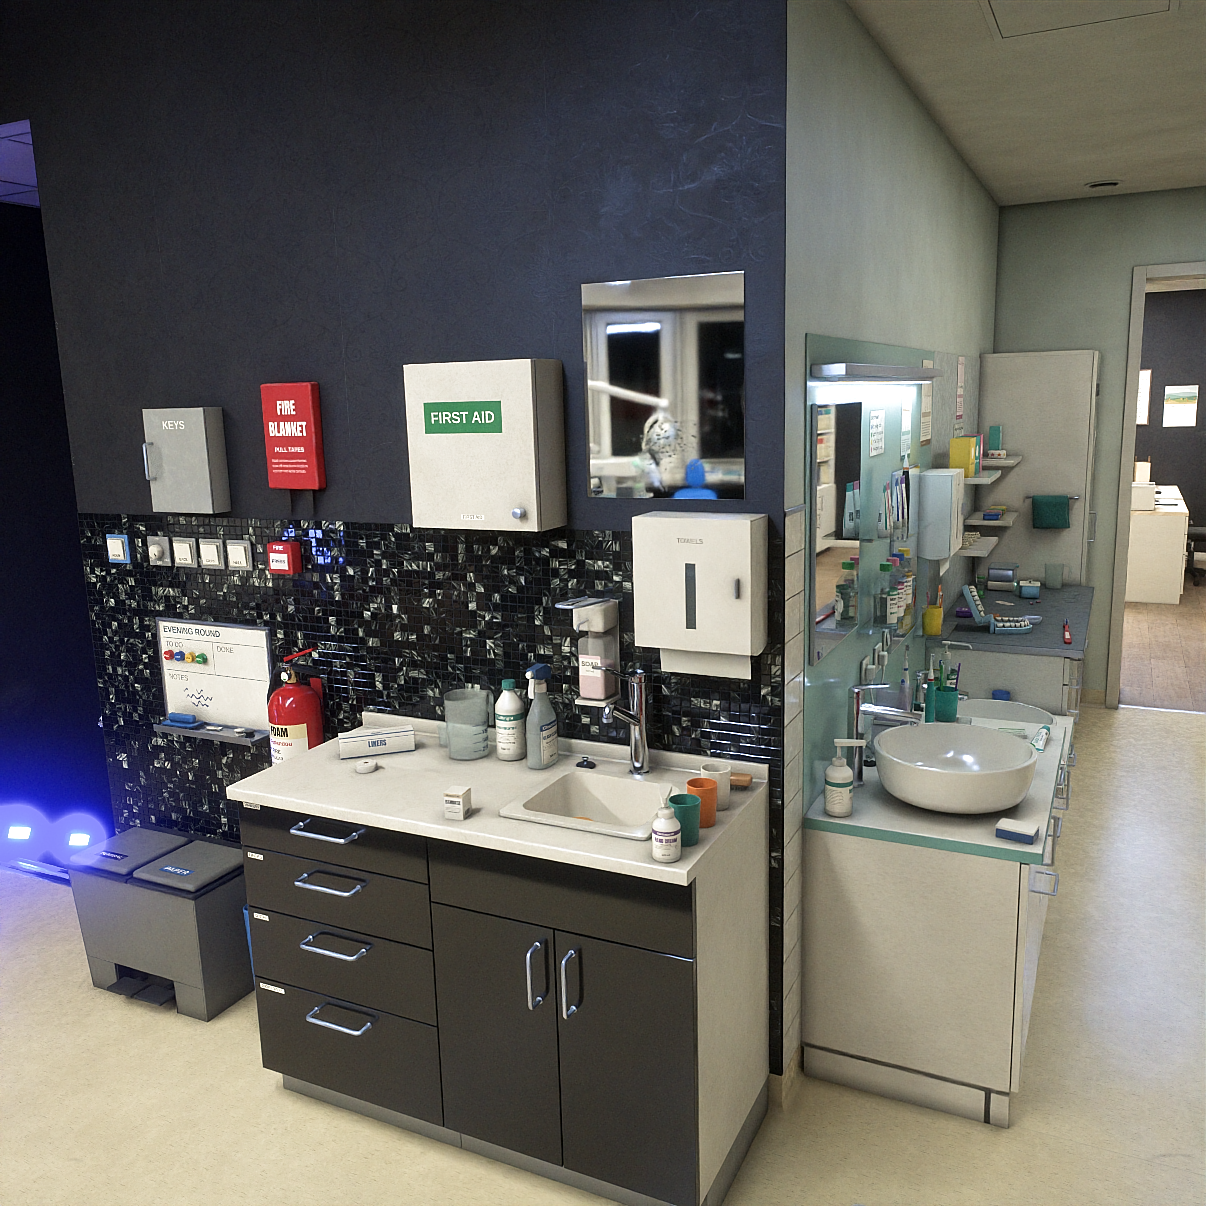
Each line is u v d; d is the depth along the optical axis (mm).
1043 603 4843
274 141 2800
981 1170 2432
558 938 2227
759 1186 2401
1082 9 2683
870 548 3185
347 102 2680
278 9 2721
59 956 3501
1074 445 5135
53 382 4689
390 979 2462
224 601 3177
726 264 2325
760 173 2258
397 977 2451
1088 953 3339
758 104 2234
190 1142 2598
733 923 2307
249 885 2617
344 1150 2554
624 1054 2205
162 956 3120
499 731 2664
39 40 3105
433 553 2808
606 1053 2225
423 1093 2480
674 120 2319
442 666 2861
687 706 2556
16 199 4406
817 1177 2423
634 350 2452
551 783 2478
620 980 2176
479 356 2642
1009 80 3298
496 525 2534
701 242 2341
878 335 3139
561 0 2384
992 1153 2484
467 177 2568
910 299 3554
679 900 2080
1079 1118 2594
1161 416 10409
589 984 2212
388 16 2584
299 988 2605
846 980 2680
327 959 2542
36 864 4584
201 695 3277
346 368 2829
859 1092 2710
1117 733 5412
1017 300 5670
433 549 2806
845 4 2584
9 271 4478
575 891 2186
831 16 2478
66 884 4023
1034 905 2726
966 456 4060
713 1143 2268
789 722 2496
